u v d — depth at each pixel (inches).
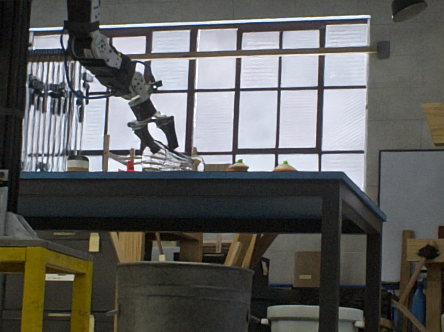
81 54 125.26
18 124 122.19
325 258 125.57
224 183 129.28
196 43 375.37
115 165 377.31
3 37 122.65
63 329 193.90
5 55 122.28
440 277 248.33
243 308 168.97
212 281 165.30
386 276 345.96
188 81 373.62
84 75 376.79
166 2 377.27
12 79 121.68
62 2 386.53
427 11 355.45
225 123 370.17
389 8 358.55
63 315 194.27
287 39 369.30
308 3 365.27
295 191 127.40
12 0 123.06
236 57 367.98
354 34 364.08
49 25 386.44
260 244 175.39
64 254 117.34
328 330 124.34
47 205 154.03
